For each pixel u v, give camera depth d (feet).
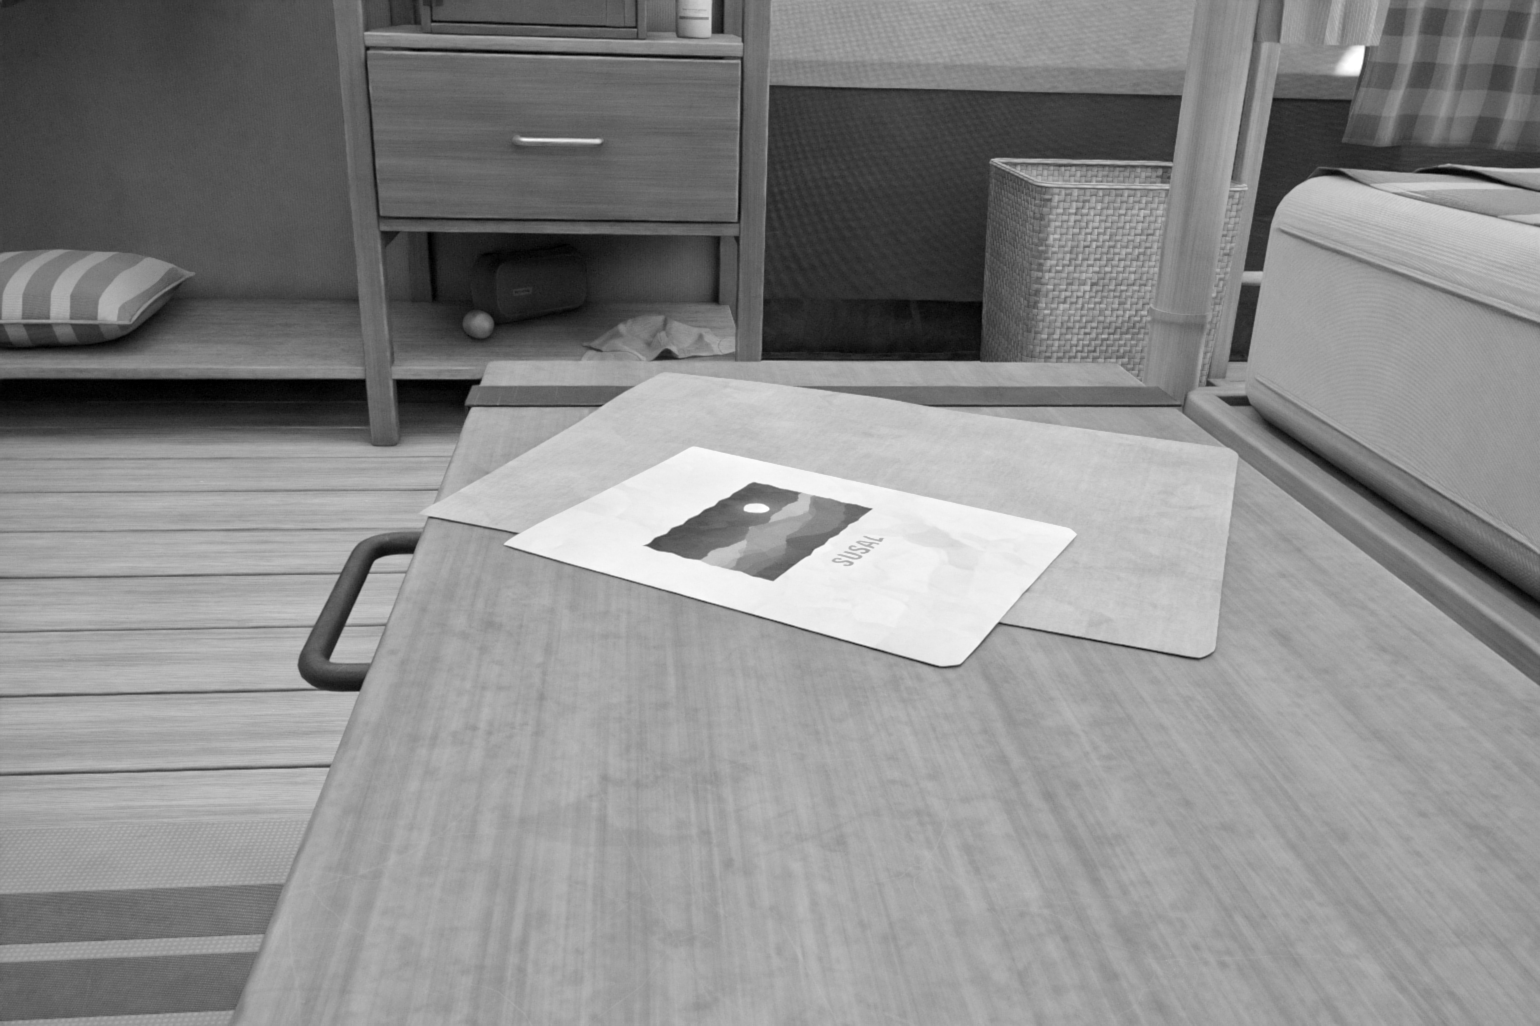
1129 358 7.255
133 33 7.324
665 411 2.503
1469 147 7.743
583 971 1.076
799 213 8.318
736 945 1.111
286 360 6.652
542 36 6.087
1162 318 3.917
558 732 1.422
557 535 1.917
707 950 1.104
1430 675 1.607
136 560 5.331
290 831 3.630
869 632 1.658
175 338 6.992
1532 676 2.440
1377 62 7.459
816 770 1.367
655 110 6.202
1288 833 1.288
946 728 1.454
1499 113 7.614
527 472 2.174
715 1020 1.029
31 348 6.718
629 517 1.991
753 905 1.161
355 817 1.265
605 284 8.118
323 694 4.373
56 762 3.947
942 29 7.996
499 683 1.518
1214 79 3.642
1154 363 3.984
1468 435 2.785
